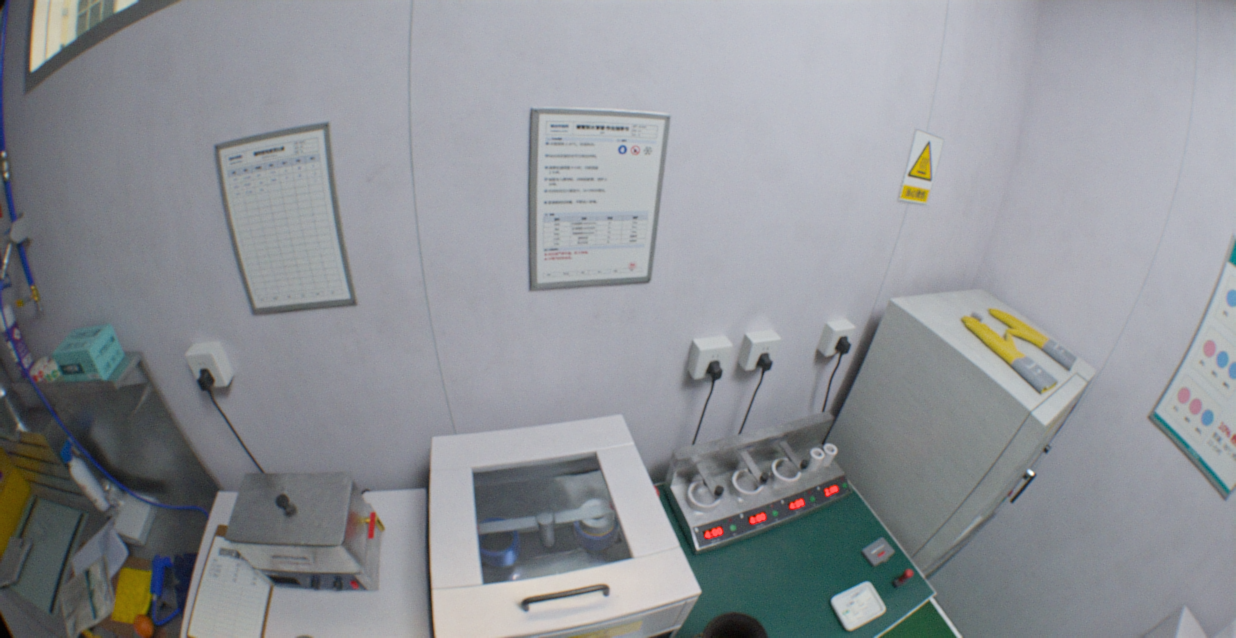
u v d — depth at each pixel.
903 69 0.760
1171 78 0.394
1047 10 0.734
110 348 0.397
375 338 0.701
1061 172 0.887
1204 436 0.397
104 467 0.487
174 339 0.516
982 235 1.187
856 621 0.749
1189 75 0.325
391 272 0.654
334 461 0.801
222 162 0.434
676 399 1.041
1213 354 0.397
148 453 0.556
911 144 0.877
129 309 0.436
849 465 1.209
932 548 0.870
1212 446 0.361
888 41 0.713
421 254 0.659
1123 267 0.715
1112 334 0.766
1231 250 0.321
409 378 0.768
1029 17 0.771
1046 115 0.888
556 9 0.531
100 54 0.196
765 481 0.968
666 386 1.006
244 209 0.487
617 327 0.871
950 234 1.109
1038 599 0.875
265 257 0.540
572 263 0.756
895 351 1.033
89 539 0.335
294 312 0.614
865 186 0.896
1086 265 0.848
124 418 0.490
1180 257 0.509
